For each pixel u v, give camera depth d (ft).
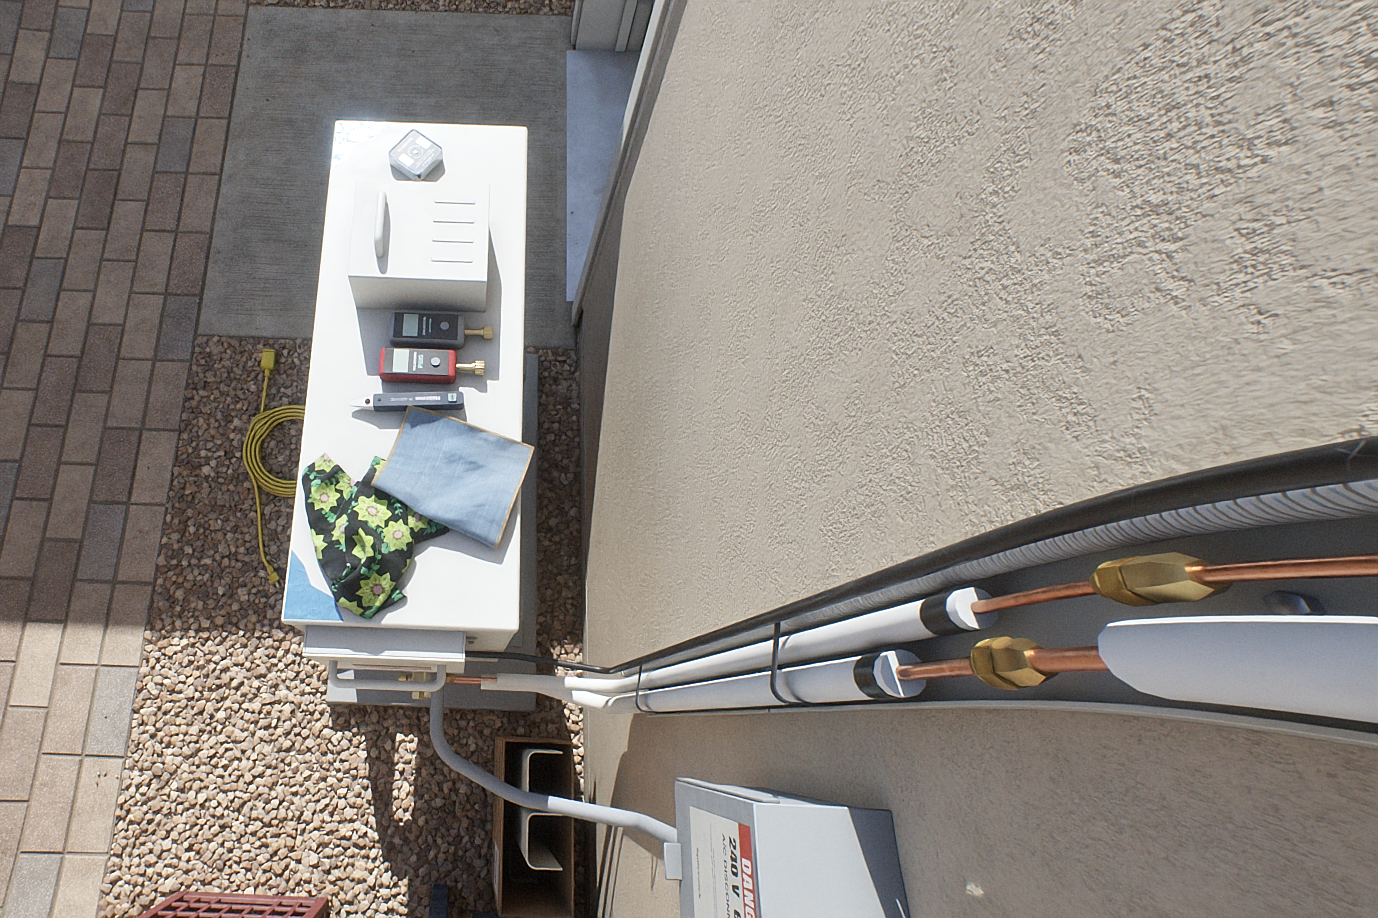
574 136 7.810
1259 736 1.039
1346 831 1.003
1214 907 1.112
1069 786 1.251
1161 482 0.893
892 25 1.841
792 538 2.265
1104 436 1.189
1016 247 1.383
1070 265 1.269
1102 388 1.197
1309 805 1.019
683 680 2.953
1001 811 1.381
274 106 7.944
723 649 2.599
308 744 6.021
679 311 3.609
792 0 2.431
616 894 4.507
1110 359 1.189
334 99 7.969
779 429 2.390
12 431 6.855
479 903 5.689
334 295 3.655
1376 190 0.995
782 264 2.419
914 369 1.672
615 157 5.200
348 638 3.238
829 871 1.661
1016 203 1.392
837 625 1.733
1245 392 1.041
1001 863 1.390
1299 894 1.045
